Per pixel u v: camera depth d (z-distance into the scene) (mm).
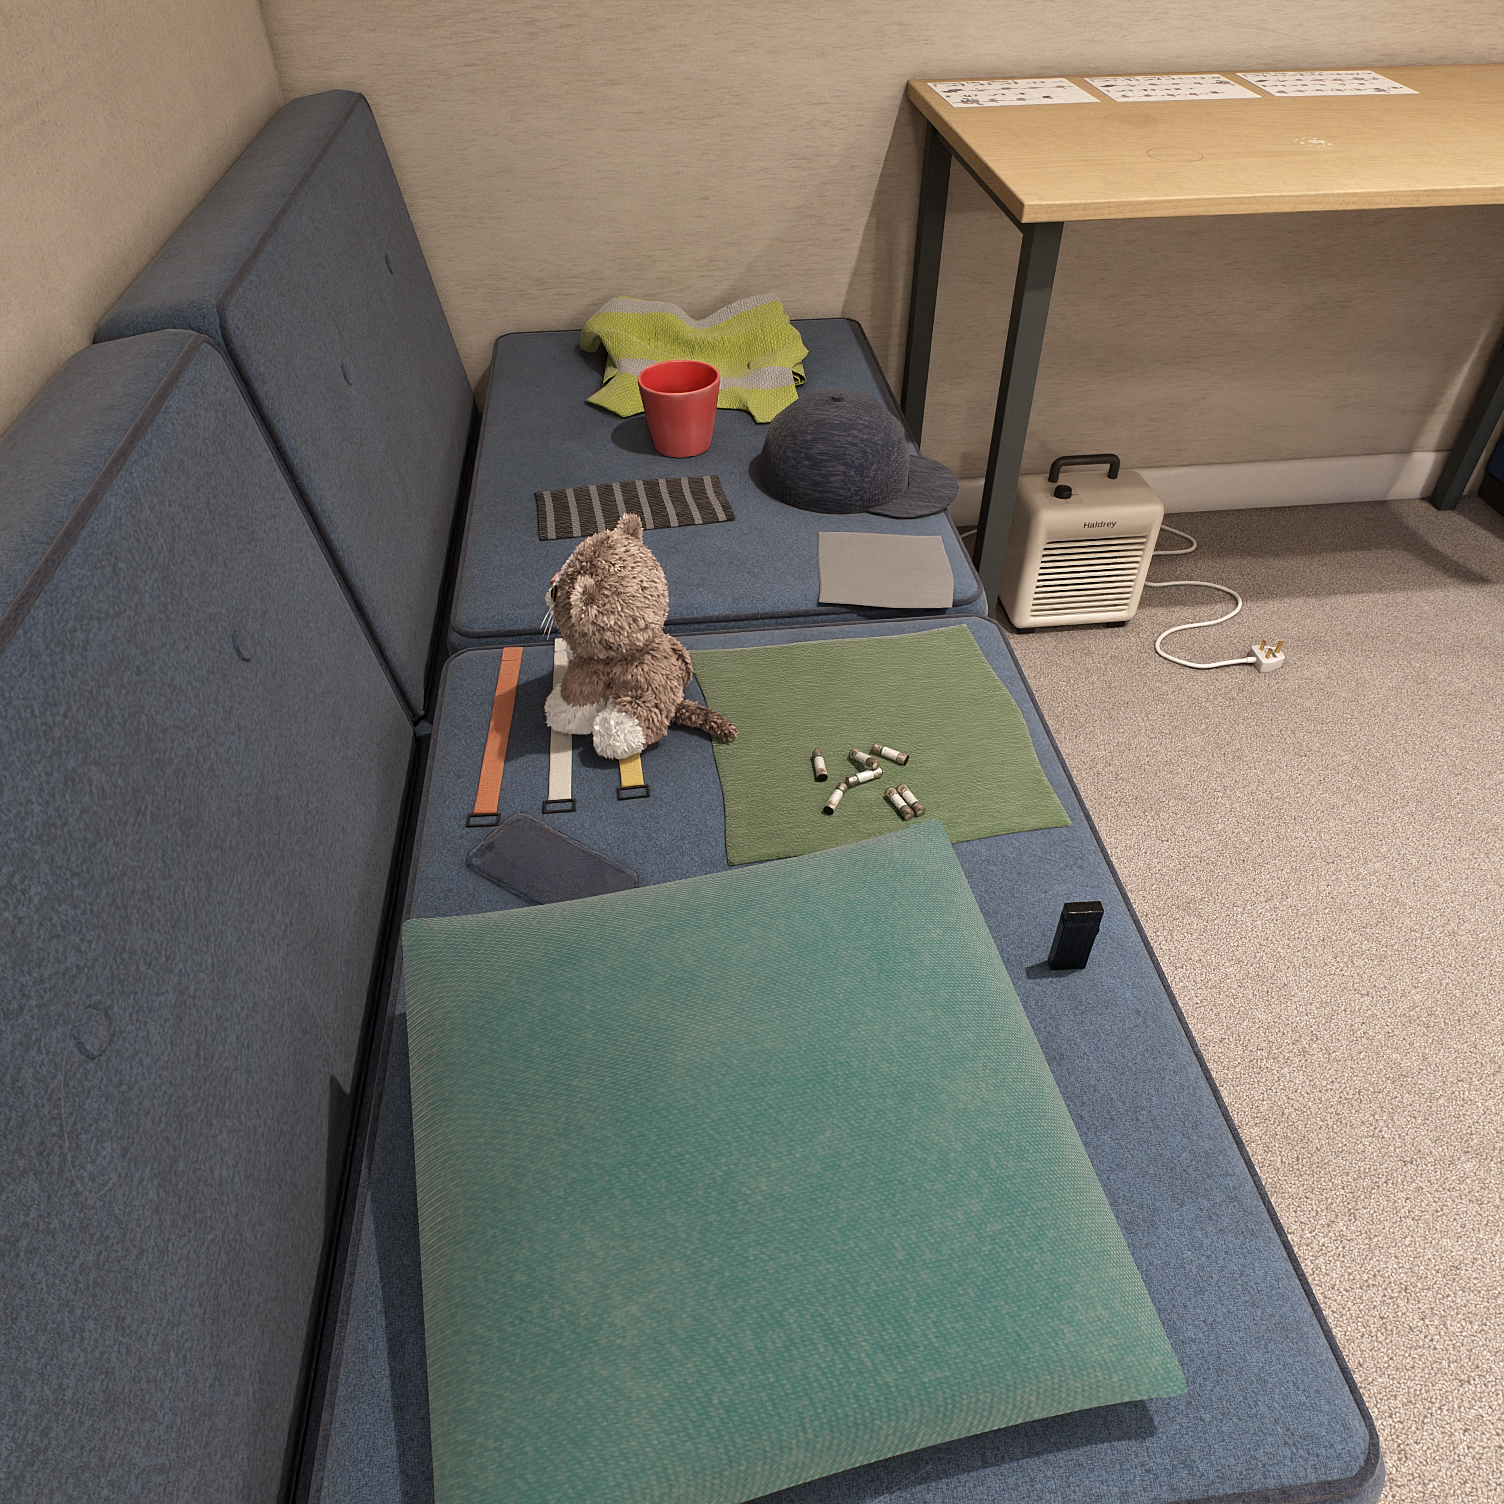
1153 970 849
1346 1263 1101
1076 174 1260
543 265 1740
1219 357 1976
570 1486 536
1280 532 2121
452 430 1630
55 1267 532
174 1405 598
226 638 822
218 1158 683
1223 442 2095
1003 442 1412
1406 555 2060
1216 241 1833
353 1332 656
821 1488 593
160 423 795
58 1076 559
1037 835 947
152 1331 592
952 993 694
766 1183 597
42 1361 512
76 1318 539
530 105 1589
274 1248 726
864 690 1091
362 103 1502
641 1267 574
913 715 1063
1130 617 1871
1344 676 1793
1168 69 1649
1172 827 1544
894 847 789
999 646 1151
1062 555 1771
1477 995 1336
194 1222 647
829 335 1750
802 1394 554
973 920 761
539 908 748
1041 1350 580
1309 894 1454
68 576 652
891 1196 597
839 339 1738
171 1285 615
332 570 1071
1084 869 918
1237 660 1804
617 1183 597
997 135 1386
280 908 824
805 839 942
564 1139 613
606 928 708
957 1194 606
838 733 1044
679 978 677
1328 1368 639
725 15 1541
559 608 940
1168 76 1627
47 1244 529
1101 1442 608
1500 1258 1104
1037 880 909
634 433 1502
